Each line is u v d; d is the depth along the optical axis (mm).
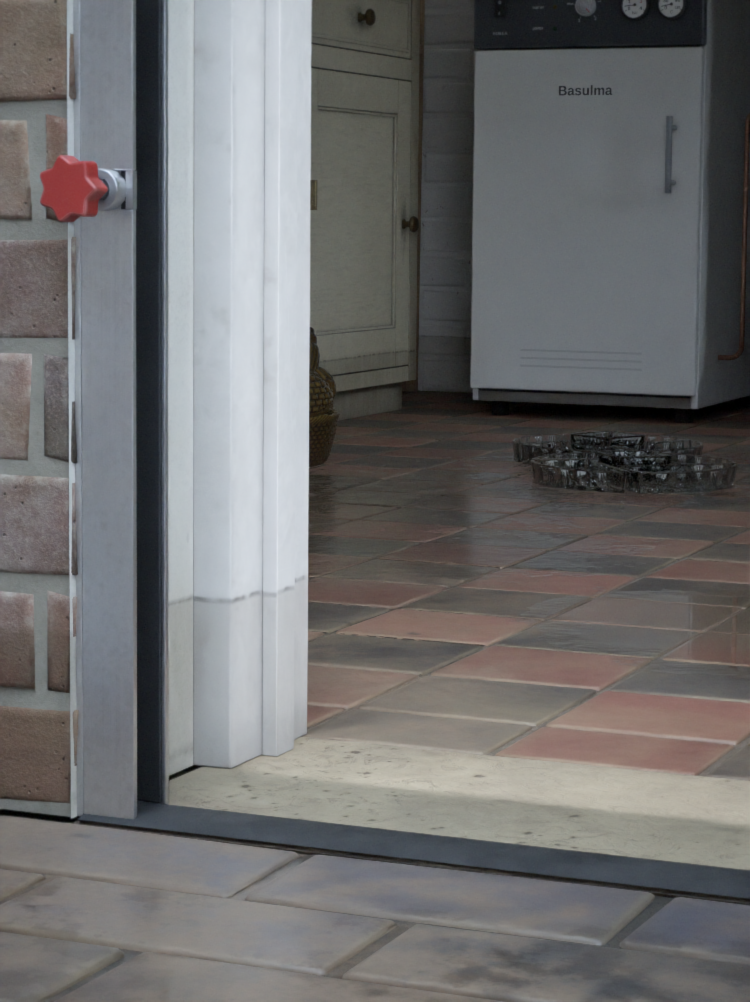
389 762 1753
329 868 1471
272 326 1732
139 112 1561
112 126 1525
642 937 1334
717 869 1456
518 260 4694
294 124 1736
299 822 1560
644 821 1588
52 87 1532
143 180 1565
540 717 1917
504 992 1239
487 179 4701
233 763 1728
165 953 1309
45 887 1422
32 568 1574
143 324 1575
